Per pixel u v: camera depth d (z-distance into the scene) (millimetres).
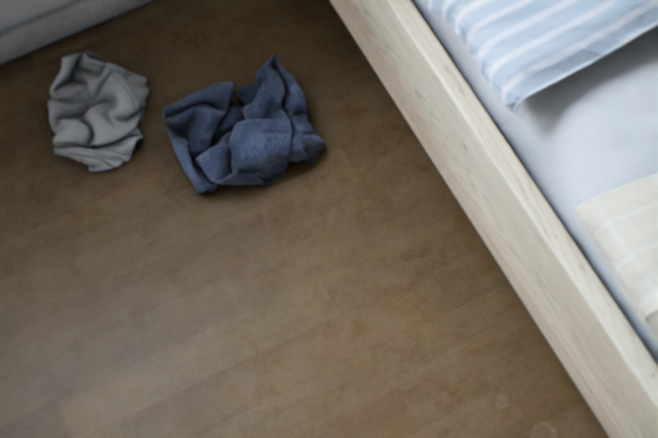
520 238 1724
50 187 2135
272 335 2009
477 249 2065
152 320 2025
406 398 1958
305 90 2206
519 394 1956
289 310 2027
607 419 1710
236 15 2278
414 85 1857
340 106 2190
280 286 2045
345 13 2013
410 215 2095
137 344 2008
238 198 2117
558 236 1644
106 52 2251
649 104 1598
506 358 1982
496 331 2002
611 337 1583
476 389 1961
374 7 1875
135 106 2156
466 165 1798
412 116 1924
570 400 1950
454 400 1954
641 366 1564
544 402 1949
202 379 1980
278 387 1971
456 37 1742
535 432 1929
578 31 1598
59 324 2027
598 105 1603
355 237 2080
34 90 2220
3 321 2031
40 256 2080
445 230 2081
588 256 1644
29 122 2192
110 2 2248
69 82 2204
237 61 2235
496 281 2039
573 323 1677
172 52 2247
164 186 2130
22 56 2252
